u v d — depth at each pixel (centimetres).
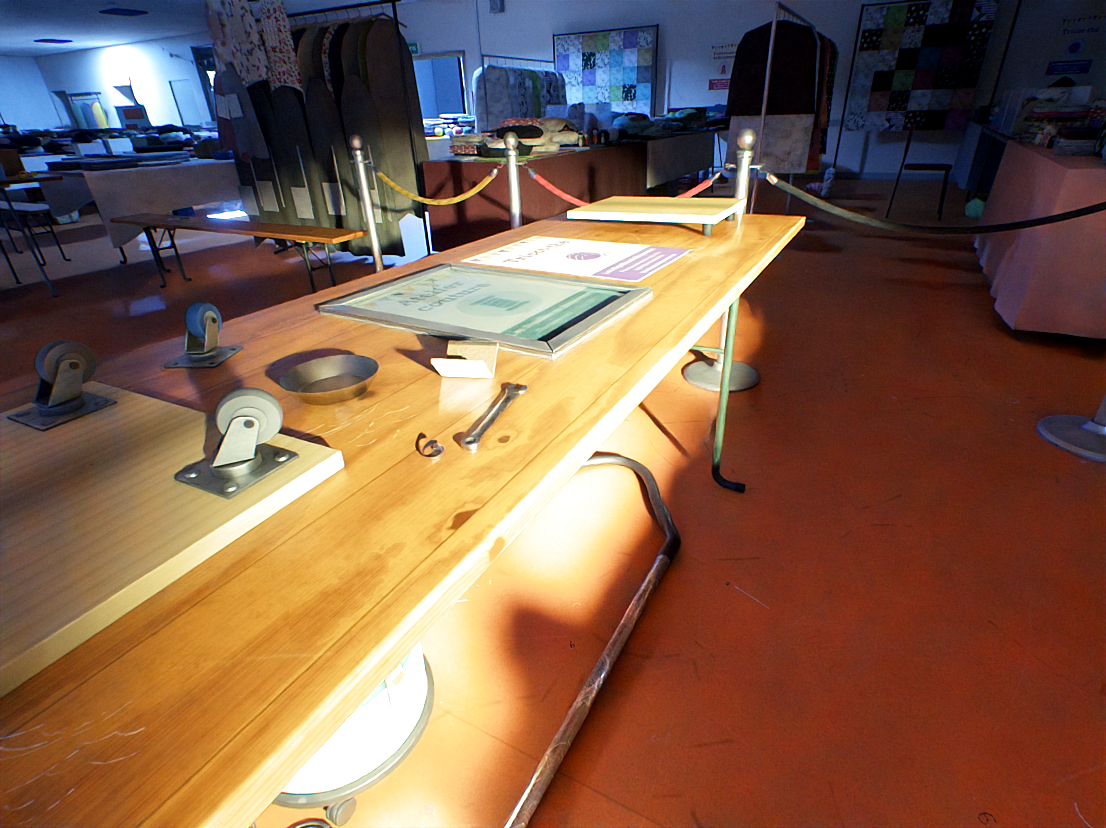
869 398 226.9
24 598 37.1
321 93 404.6
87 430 57.2
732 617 132.2
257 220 485.2
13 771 28.9
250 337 85.6
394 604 38.1
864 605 134.2
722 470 185.3
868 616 131.4
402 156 420.3
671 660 122.5
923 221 547.9
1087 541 151.2
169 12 1074.8
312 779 87.9
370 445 56.5
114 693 32.7
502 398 64.9
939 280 370.1
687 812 96.1
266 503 46.2
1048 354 260.2
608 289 100.1
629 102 928.5
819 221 563.4
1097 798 96.2
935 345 273.4
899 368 251.3
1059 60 697.7
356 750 88.5
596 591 140.5
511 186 254.2
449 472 51.8
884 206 630.8
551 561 150.3
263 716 31.2
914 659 121.0
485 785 100.9
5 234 641.3
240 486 47.1
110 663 34.6
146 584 38.8
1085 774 99.7
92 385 67.1
